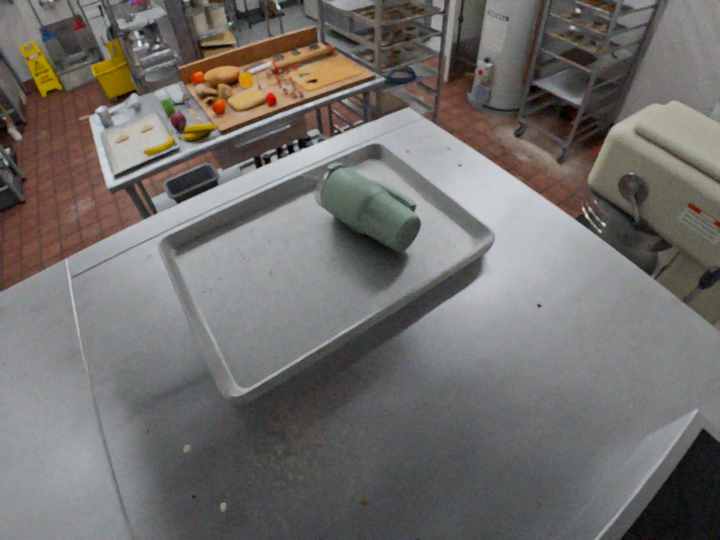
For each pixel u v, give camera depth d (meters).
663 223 1.101
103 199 2.892
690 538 0.275
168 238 0.613
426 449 0.432
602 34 2.216
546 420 0.446
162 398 0.477
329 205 0.610
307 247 0.616
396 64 2.219
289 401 0.474
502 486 0.402
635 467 0.359
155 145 1.720
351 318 0.531
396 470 0.419
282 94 1.926
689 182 0.981
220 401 0.474
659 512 0.291
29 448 0.429
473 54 3.823
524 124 3.133
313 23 5.210
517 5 2.746
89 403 0.470
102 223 2.713
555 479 0.402
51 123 3.803
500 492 0.398
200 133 1.720
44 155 3.387
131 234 0.671
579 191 2.769
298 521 0.387
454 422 0.451
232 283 0.575
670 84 2.555
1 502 0.386
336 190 0.594
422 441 0.438
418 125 0.861
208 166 2.516
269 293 0.562
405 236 0.562
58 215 2.799
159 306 0.569
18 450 0.426
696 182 0.966
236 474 0.418
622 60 2.573
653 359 0.486
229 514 0.390
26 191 3.032
